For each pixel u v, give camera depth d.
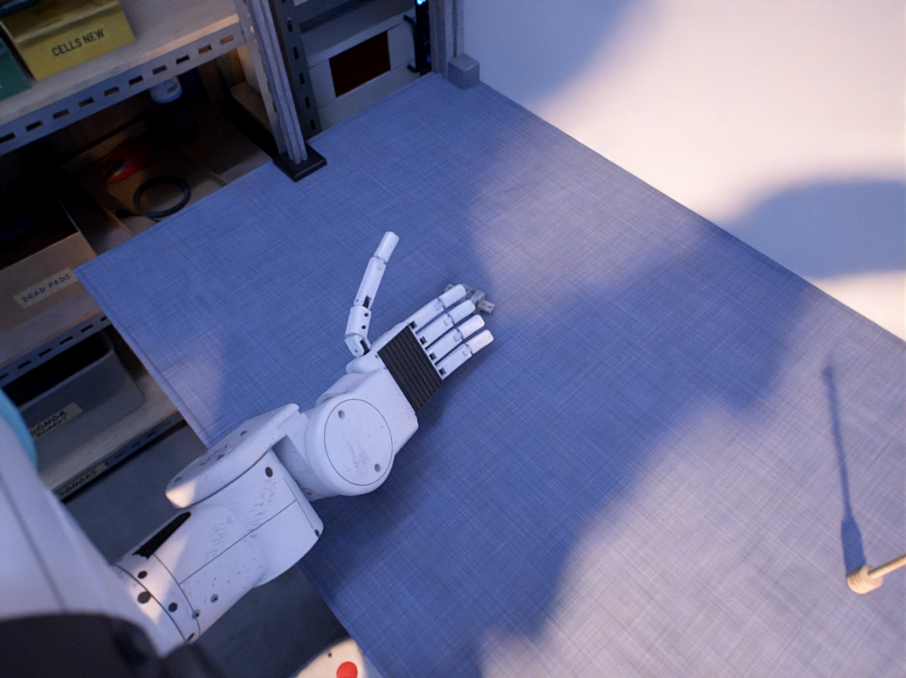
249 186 0.960
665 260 0.855
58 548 0.117
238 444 0.472
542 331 0.797
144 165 1.340
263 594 1.316
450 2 0.989
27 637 0.088
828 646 0.591
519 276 0.847
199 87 1.467
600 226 0.893
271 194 0.949
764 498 0.670
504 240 0.884
